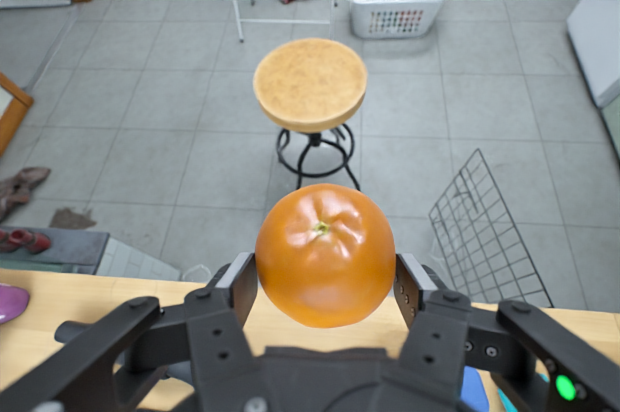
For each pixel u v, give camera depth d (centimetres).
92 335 8.2
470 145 160.6
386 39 196.3
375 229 12.5
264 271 12.6
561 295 128.3
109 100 187.9
